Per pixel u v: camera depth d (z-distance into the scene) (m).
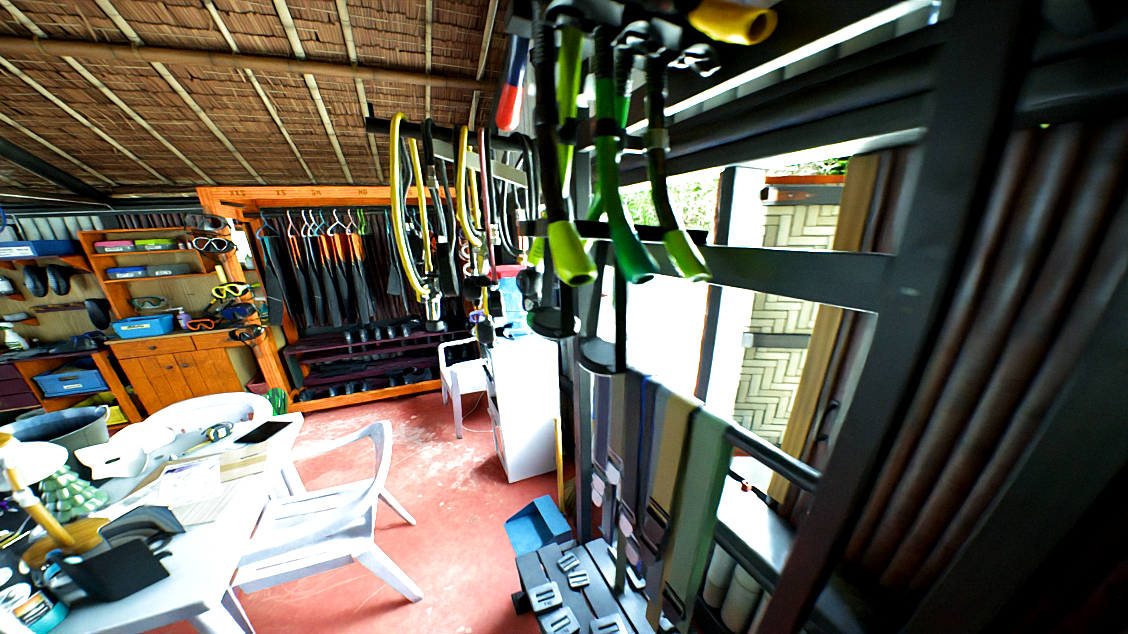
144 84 1.560
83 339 2.068
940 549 0.545
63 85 1.462
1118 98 0.280
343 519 0.918
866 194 0.568
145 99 1.642
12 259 1.836
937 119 0.217
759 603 0.928
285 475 1.361
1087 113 0.323
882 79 0.414
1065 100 0.299
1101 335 0.315
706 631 1.045
